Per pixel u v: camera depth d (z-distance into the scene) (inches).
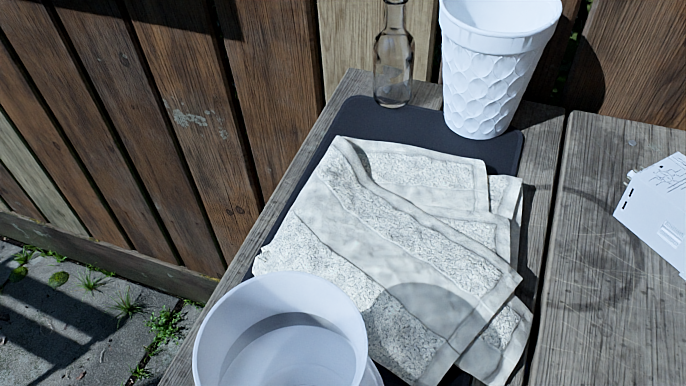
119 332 48.43
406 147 16.33
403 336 12.34
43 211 47.23
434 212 14.68
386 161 16.06
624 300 13.85
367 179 15.54
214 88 26.42
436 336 12.23
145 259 46.67
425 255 13.32
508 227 14.33
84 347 47.62
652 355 12.86
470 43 14.70
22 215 50.48
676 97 18.10
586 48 17.97
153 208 39.45
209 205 35.41
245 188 32.23
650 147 17.44
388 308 12.50
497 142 17.72
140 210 39.96
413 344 12.25
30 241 54.53
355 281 12.74
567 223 15.57
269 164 29.62
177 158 32.65
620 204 15.23
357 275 12.80
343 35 21.31
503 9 16.89
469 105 16.65
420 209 14.78
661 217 14.10
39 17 27.38
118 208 41.12
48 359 47.03
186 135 30.33
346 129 18.48
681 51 16.91
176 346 47.30
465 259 13.24
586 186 16.46
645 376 12.53
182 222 38.92
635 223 15.00
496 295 12.69
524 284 14.30
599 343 13.12
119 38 26.34
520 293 14.13
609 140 17.74
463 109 16.94
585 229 15.40
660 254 14.63
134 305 50.21
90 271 51.31
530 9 16.33
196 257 42.66
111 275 52.11
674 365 12.67
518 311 12.94
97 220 44.38
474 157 17.31
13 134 38.20
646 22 16.64
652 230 14.55
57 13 27.29
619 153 17.32
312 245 13.39
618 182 16.51
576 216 15.72
